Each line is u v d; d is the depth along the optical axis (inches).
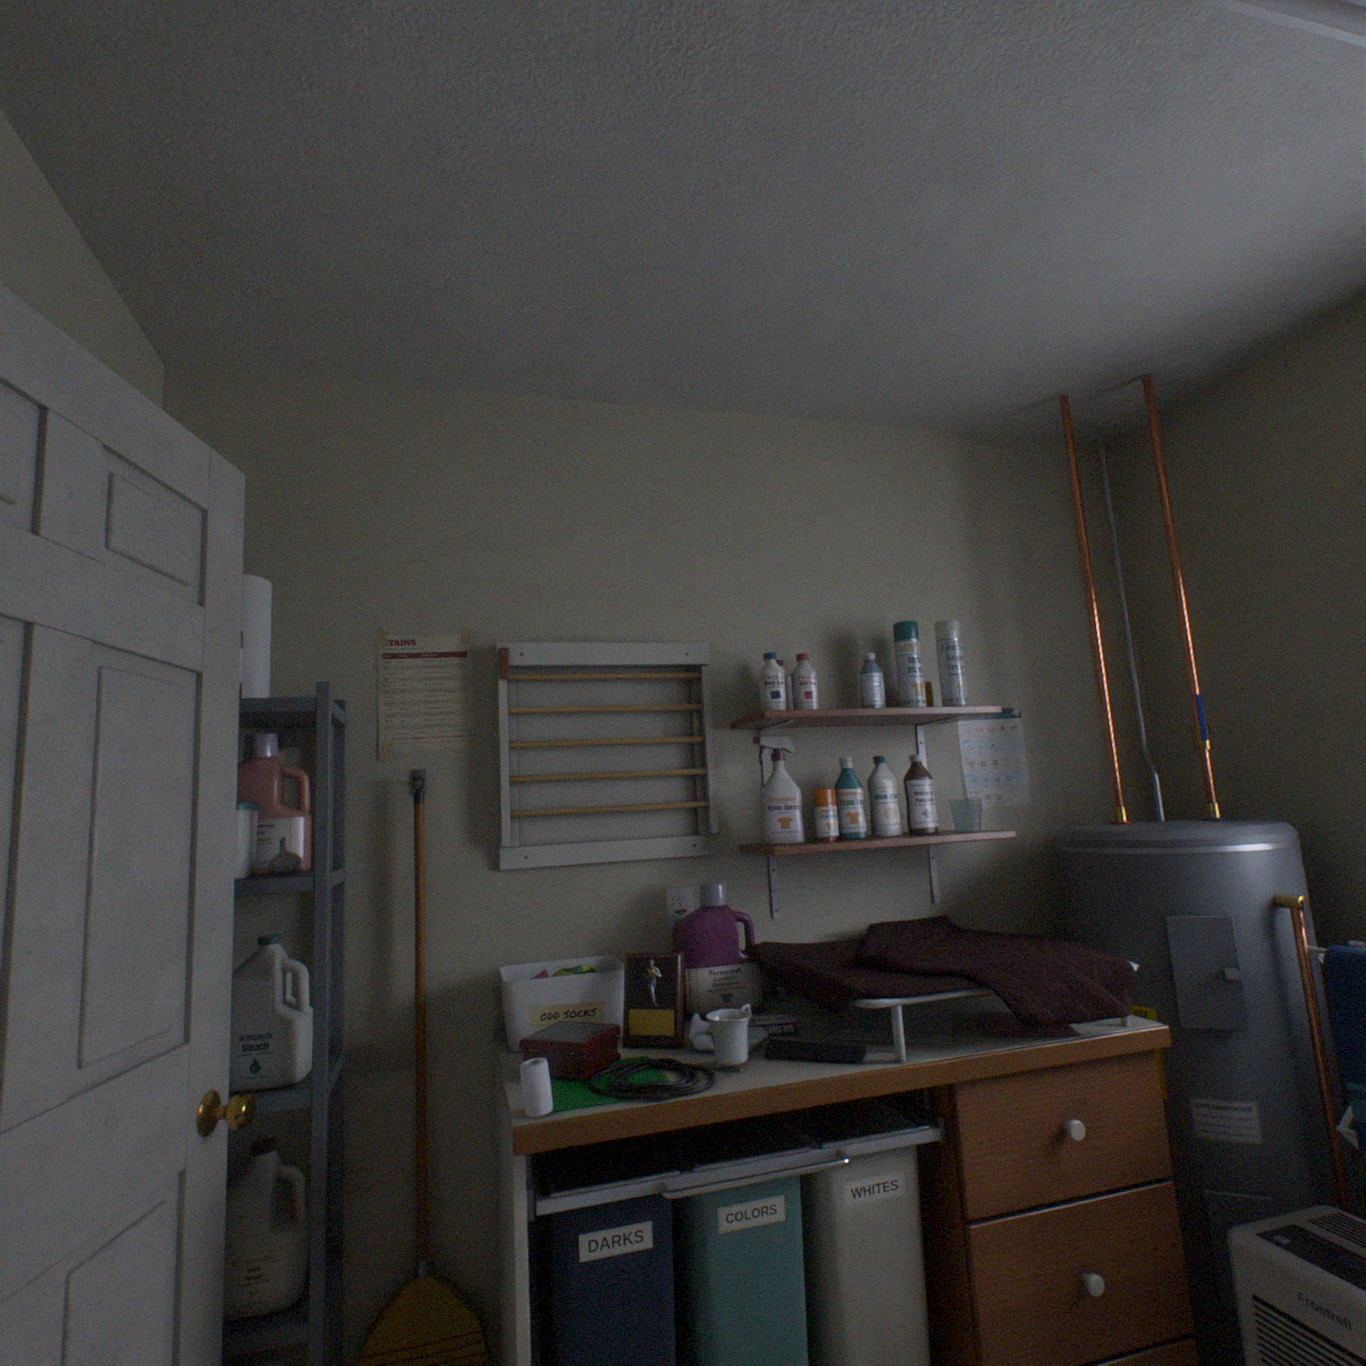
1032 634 93.30
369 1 41.71
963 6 43.73
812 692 77.47
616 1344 50.47
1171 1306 58.70
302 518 73.91
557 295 66.10
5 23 41.80
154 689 47.42
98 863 42.04
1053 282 68.00
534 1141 48.26
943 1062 55.97
